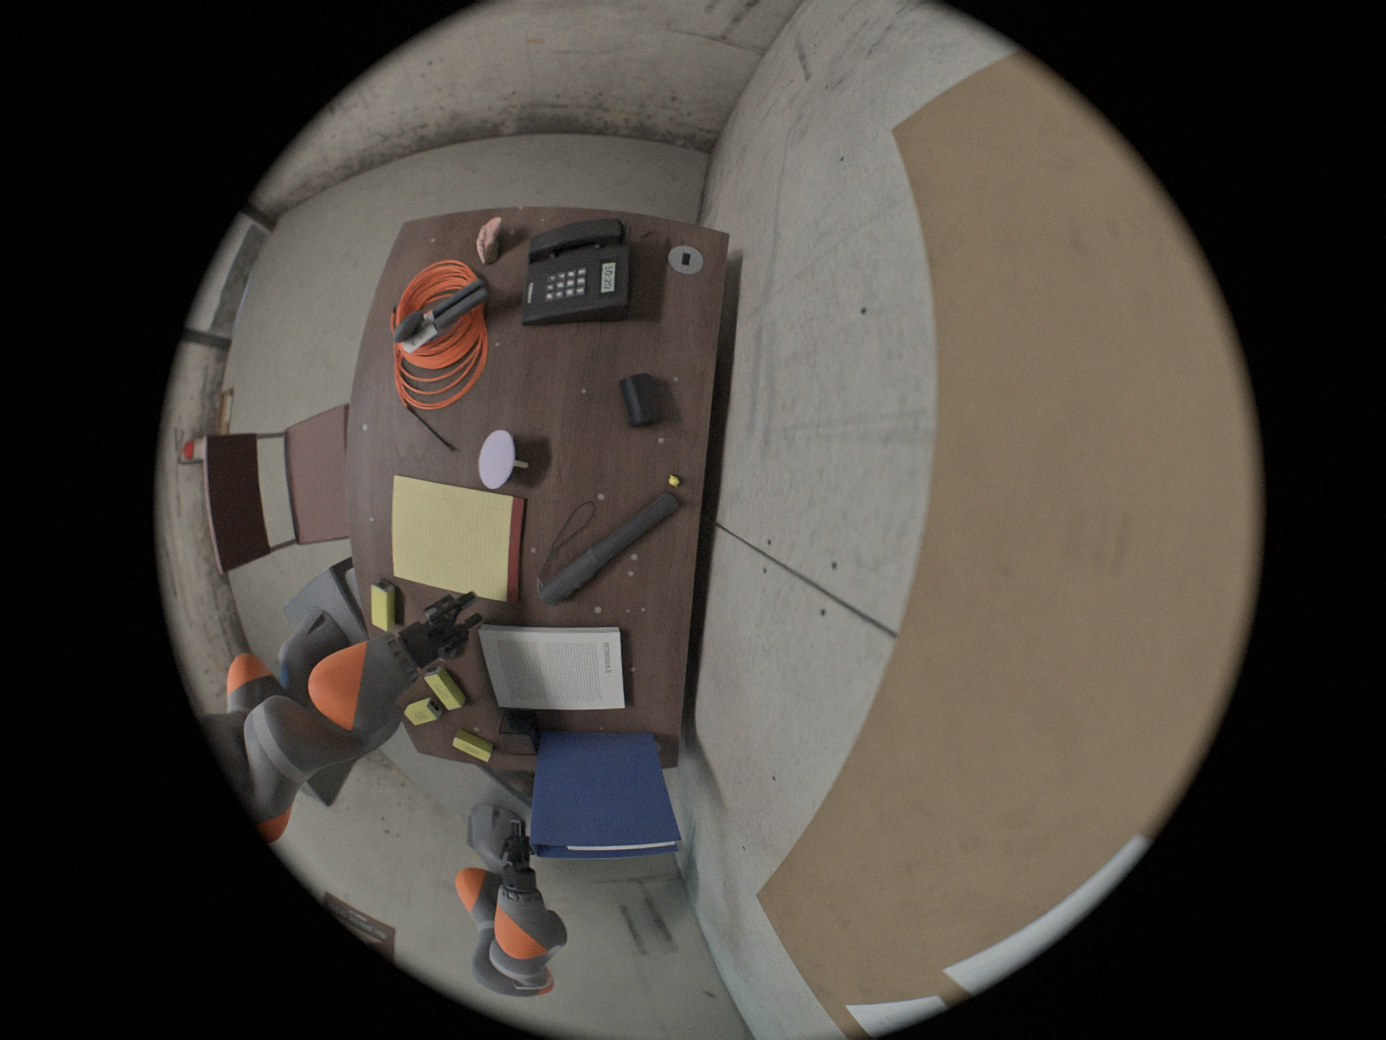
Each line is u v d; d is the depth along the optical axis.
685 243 0.531
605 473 0.567
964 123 0.068
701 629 0.754
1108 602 0.066
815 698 0.322
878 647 0.250
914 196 0.152
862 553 0.288
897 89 0.111
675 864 0.897
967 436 0.157
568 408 0.528
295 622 0.394
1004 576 0.129
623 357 0.542
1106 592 0.068
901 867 0.115
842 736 0.267
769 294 0.491
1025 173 0.056
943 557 0.172
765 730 0.417
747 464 0.561
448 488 0.469
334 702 0.178
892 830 0.143
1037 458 0.112
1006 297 0.112
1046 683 0.088
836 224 0.299
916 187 0.146
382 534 0.432
